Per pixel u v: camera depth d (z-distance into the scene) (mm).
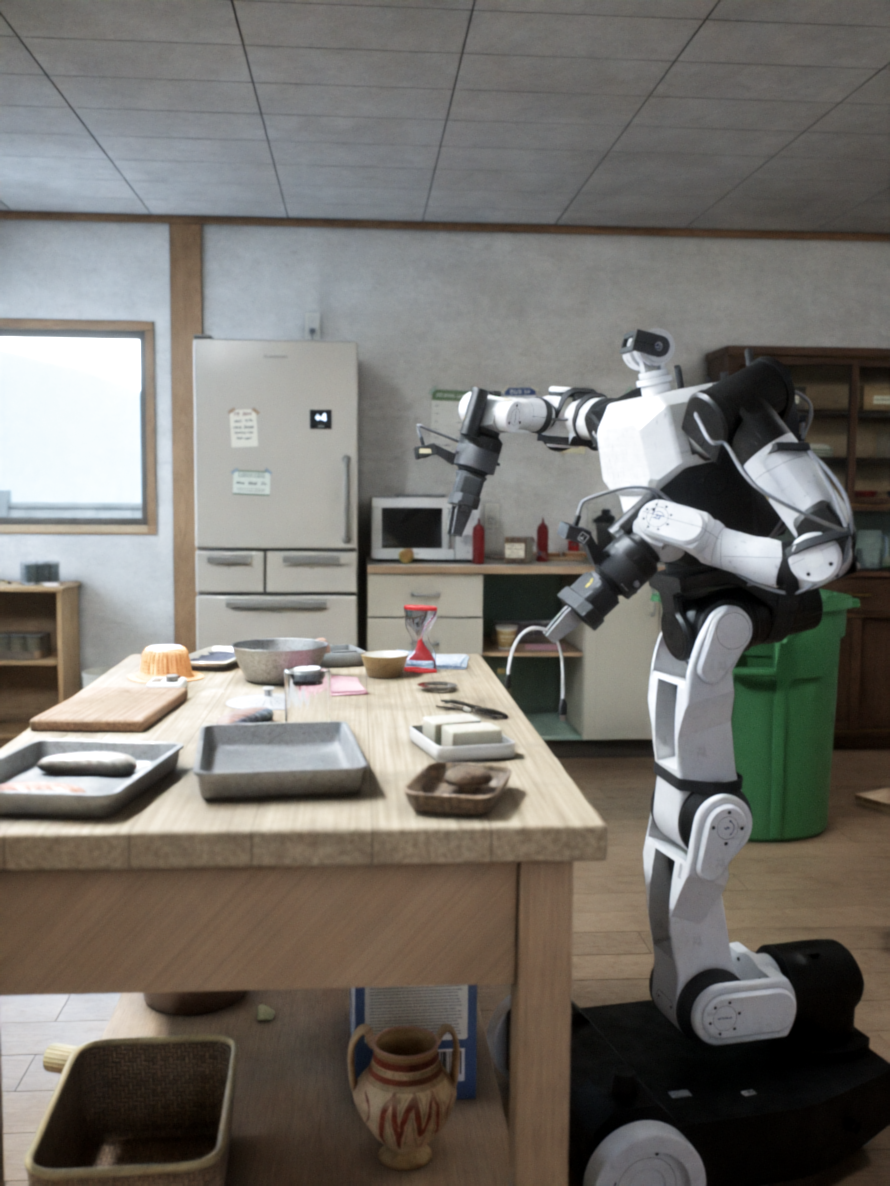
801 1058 2148
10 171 4746
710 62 3487
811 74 3574
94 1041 1741
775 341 5762
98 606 5621
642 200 5130
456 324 5635
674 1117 1945
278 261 5545
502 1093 2343
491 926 1315
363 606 5719
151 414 5553
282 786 1364
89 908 1278
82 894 1276
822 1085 2054
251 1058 2009
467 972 1317
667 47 3368
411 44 3361
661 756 2150
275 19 3191
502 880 1311
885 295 5784
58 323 5484
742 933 3207
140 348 5572
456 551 5273
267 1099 1874
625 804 4526
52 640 5607
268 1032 2106
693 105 3869
